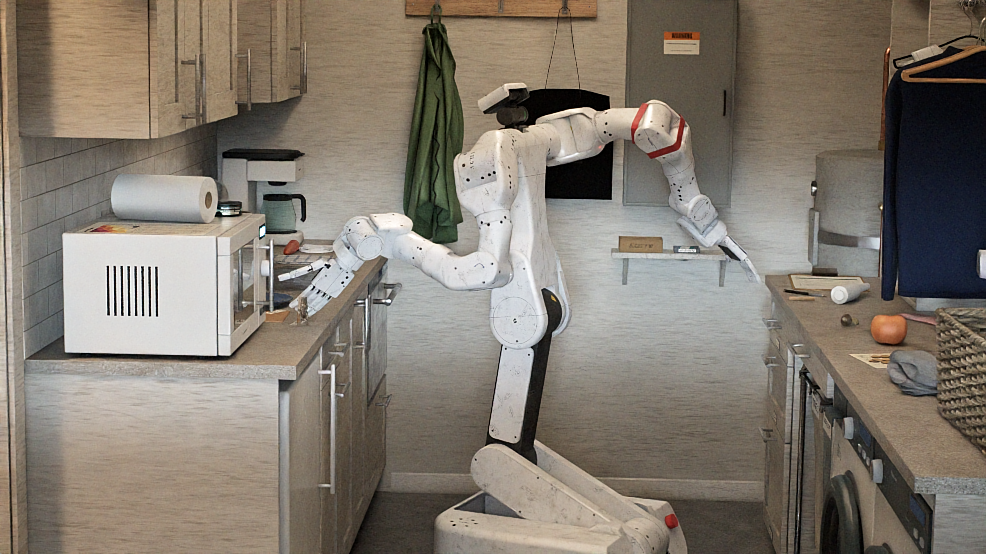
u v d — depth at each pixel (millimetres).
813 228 5988
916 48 5597
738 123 6298
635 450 6477
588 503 4780
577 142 4956
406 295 6430
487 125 6333
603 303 6406
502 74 6306
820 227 5973
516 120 4794
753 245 6356
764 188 6326
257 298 4515
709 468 6475
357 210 6394
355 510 5577
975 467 3332
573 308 6413
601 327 6419
